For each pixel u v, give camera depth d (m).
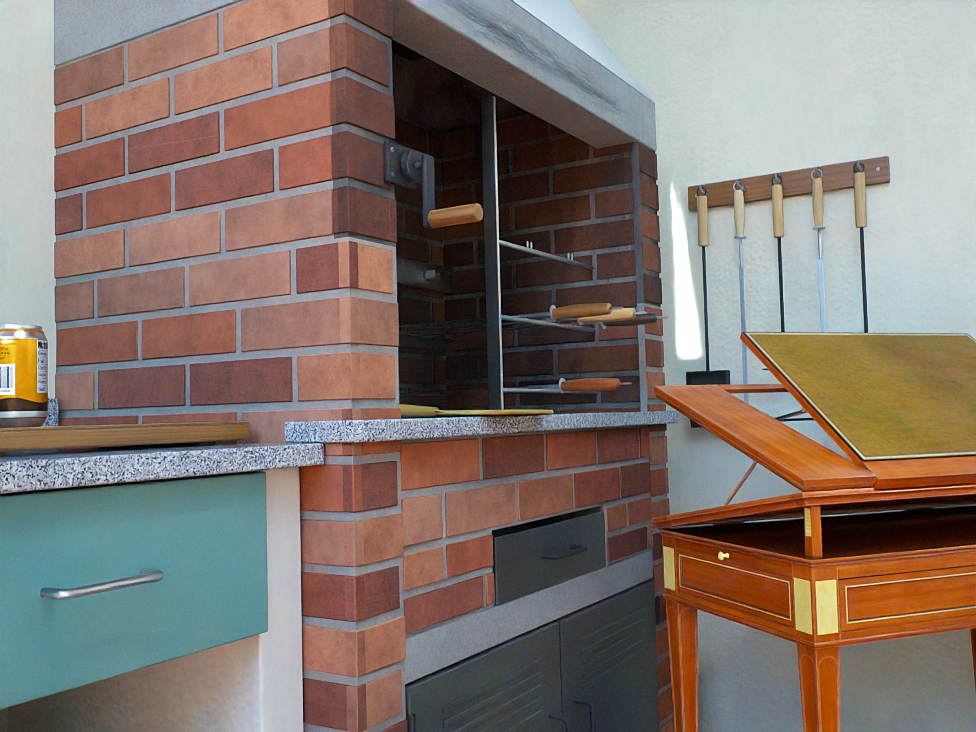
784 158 2.484
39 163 1.605
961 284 2.254
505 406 2.354
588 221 2.248
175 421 1.444
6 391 1.094
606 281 2.219
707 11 2.607
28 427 1.042
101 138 1.566
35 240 1.592
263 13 1.371
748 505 1.537
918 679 2.277
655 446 2.179
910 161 2.321
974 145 2.248
